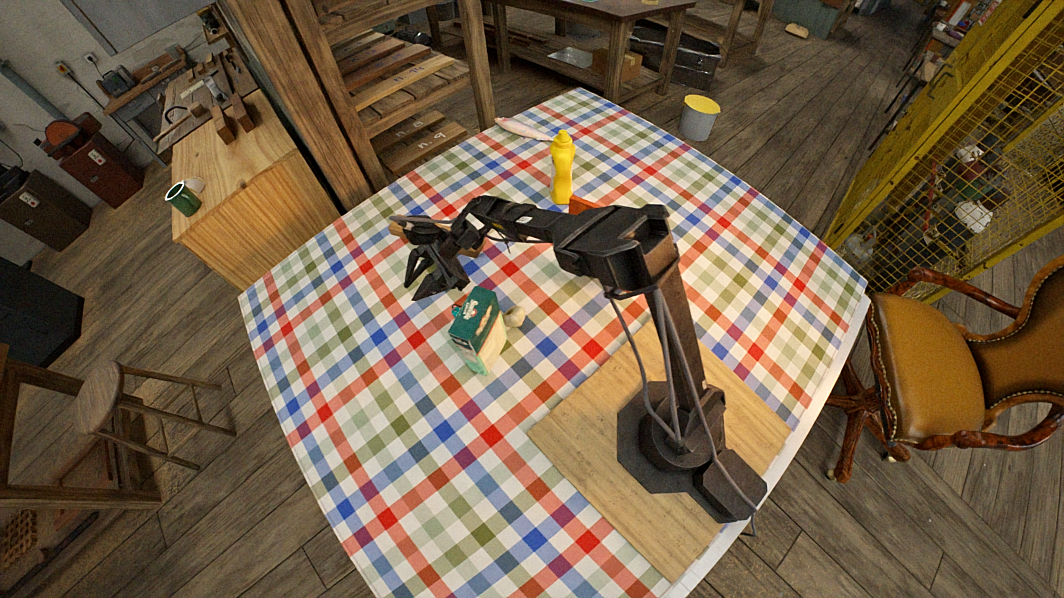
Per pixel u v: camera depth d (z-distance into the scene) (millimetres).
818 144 2289
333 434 604
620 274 322
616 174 905
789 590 976
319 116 765
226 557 1069
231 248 957
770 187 2007
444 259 585
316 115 757
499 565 495
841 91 2865
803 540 1064
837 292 712
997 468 1042
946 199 1137
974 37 872
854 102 2756
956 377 715
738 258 765
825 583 964
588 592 468
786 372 628
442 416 622
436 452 590
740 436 565
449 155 972
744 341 666
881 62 3596
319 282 776
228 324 1655
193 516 1142
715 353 658
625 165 923
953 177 1179
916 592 870
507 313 682
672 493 529
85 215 2358
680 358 359
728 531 499
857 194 1606
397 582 477
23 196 1714
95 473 1044
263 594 1009
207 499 1188
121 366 893
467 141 1001
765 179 2044
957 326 831
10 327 1237
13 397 739
